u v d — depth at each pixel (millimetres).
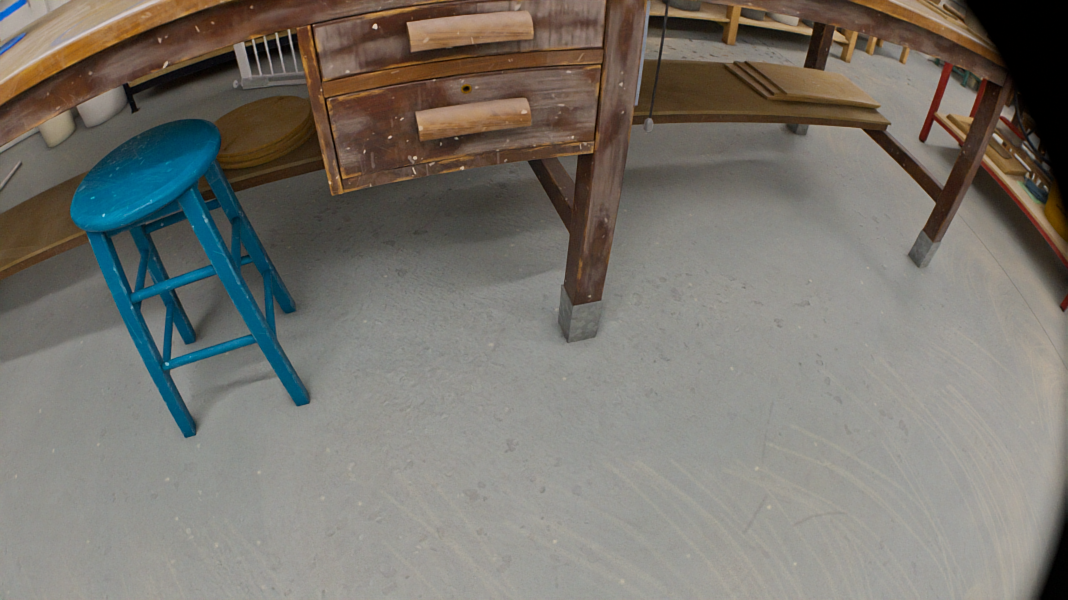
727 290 1386
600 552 997
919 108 2421
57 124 2198
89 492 1072
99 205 721
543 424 1168
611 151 882
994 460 1007
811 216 1594
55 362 1316
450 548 1014
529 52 707
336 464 1124
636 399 1196
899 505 984
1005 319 1320
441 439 1154
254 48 2106
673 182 1676
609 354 1270
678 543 996
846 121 1400
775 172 1745
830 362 1235
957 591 824
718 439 1127
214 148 797
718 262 1450
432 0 611
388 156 798
